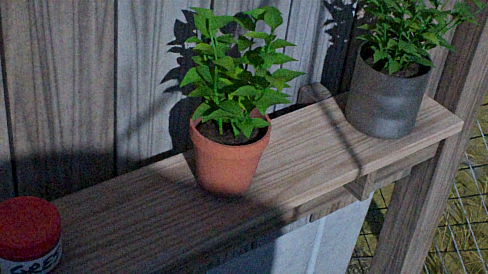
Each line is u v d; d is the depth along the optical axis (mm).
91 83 966
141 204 982
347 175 1079
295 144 1117
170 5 975
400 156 1145
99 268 891
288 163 1081
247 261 1513
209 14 944
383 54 1093
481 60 1448
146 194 998
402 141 1152
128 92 1014
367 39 1118
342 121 1175
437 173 1606
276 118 1162
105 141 1038
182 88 1073
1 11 832
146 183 1015
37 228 847
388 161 1131
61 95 947
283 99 916
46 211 869
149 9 957
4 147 937
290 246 1587
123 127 1044
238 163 959
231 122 949
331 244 1701
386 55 1102
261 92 954
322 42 1212
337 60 1263
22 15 850
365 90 1120
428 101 1246
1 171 955
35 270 852
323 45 1218
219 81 952
